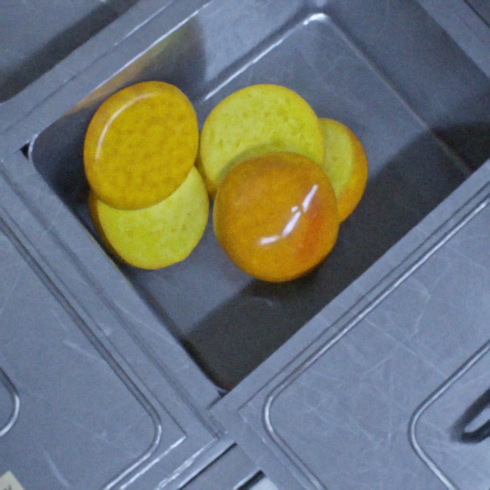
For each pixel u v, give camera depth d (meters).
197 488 0.691
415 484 0.676
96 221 0.810
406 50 0.834
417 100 0.882
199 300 0.863
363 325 0.699
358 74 0.904
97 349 0.699
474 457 0.680
